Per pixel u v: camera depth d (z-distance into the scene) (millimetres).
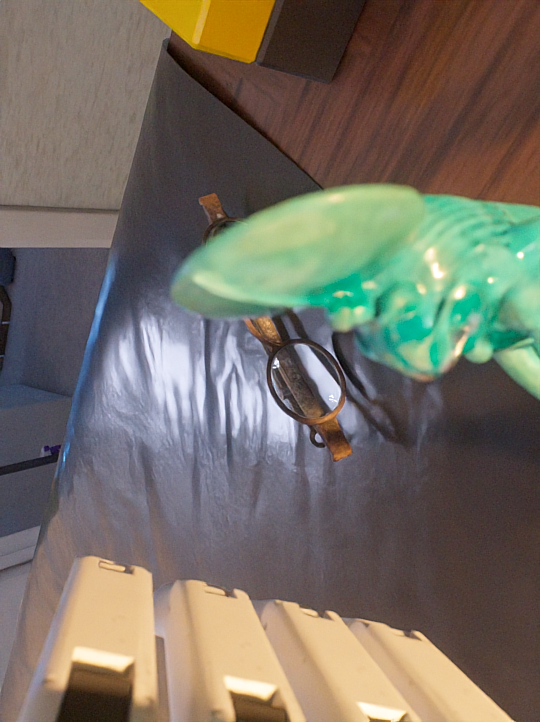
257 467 242
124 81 664
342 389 193
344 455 184
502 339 73
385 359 60
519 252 61
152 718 64
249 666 82
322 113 191
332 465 207
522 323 67
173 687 87
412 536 184
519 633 160
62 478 399
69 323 2519
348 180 186
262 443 237
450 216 58
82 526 391
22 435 2476
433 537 178
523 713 162
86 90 647
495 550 162
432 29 158
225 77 227
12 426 2447
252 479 245
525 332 70
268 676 81
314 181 197
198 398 269
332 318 54
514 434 153
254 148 215
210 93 225
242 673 79
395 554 190
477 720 87
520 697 162
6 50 575
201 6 146
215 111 225
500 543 161
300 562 228
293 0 158
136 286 286
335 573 213
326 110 190
